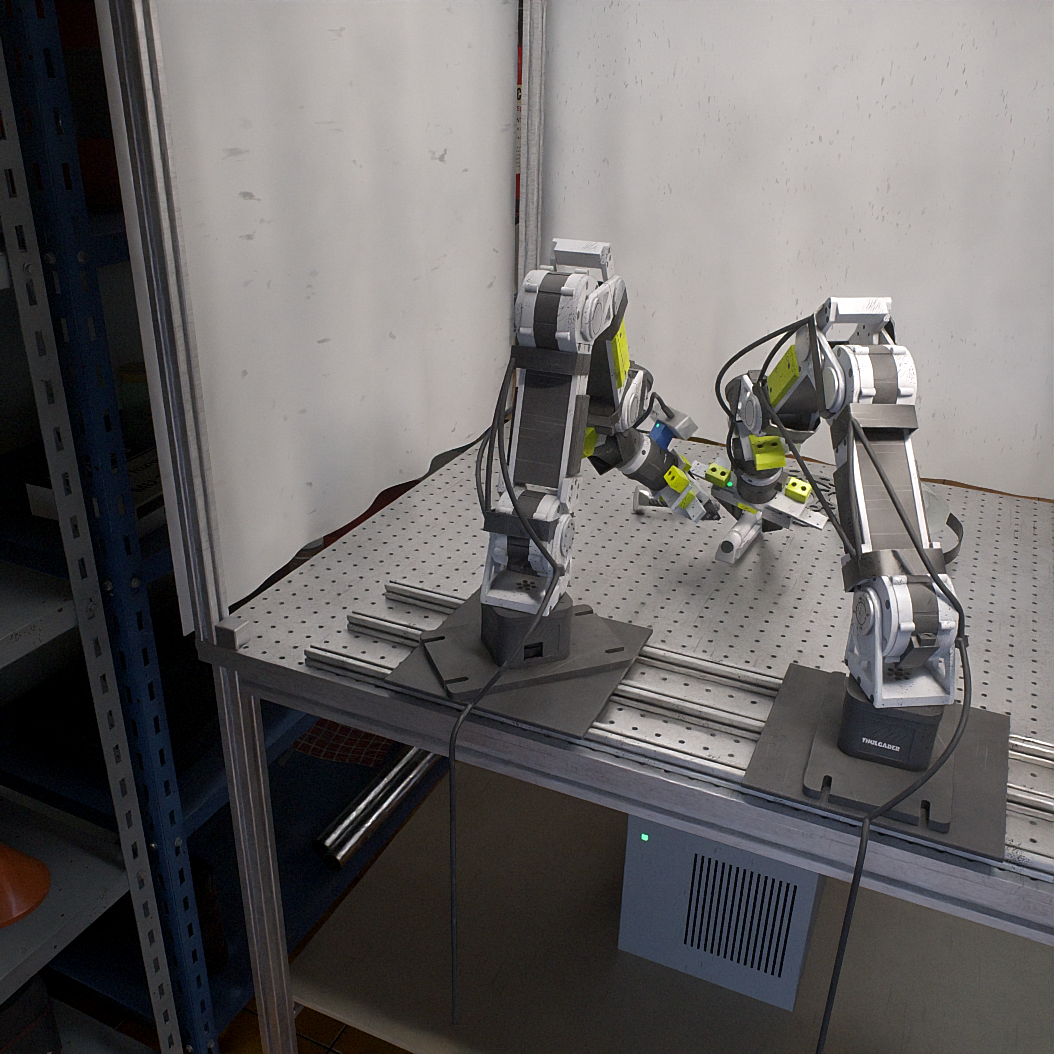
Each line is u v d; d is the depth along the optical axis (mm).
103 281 1641
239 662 1187
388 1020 1460
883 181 1563
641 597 1322
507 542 1064
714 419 1833
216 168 1108
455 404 1747
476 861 1746
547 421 1065
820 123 1575
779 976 1471
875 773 956
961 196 1532
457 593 1319
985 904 917
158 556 1252
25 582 1175
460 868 1730
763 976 1484
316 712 1181
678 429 1327
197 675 1712
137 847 1322
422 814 1848
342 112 1288
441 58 1487
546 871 1729
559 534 1062
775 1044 1441
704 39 1600
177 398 1066
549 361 1040
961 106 1489
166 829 1367
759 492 1376
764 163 1621
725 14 1571
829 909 1669
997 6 1424
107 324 1666
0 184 955
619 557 1423
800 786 952
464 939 1594
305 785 2078
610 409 1239
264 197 1206
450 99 1525
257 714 1269
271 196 1219
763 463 1271
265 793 1321
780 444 1281
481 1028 1452
